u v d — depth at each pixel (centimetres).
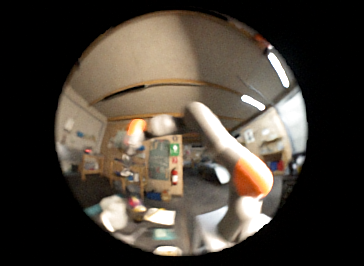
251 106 149.1
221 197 95.5
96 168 95.3
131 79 88.3
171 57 64.4
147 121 208.6
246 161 13.7
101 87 70.5
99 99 88.1
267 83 52.9
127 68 63.7
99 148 147.5
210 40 32.3
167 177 147.4
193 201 102.8
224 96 139.2
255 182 8.2
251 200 8.8
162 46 44.7
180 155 175.2
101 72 41.3
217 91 128.4
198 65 77.5
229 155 18.5
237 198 13.6
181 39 36.1
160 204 88.4
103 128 176.1
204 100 161.8
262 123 148.3
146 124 207.5
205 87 122.7
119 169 138.1
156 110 199.5
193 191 153.0
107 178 112.7
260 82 63.2
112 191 72.1
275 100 72.7
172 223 13.8
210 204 81.4
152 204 83.2
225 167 18.8
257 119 172.8
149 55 54.8
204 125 23.6
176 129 34.5
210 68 79.5
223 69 75.0
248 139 226.9
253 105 141.8
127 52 36.7
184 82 102.4
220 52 46.8
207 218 17.4
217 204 75.3
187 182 230.8
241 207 8.9
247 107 159.0
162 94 142.1
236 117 228.6
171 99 160.0
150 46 40.7
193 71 89.8
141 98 144.5
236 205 11.1
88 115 93.9
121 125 200.7
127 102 146.6
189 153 567.6
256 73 51.1
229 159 18.0
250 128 216.0
